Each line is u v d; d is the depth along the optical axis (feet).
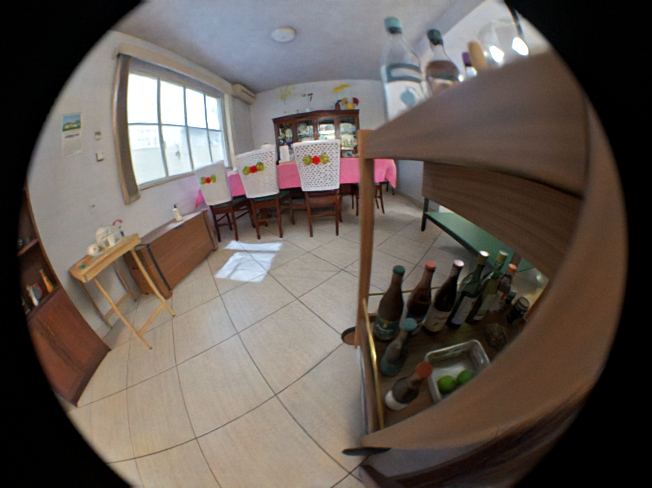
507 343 1.114
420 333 1.628
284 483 0.688
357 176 5.471
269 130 11.486
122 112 1.814
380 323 1.488
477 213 0.614
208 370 1.959
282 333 2.696
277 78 8.201
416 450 0.891
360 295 1.670
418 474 0.372
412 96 0.615
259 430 1.276
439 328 1.475
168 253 3.569
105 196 2.250
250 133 11.245
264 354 2.324
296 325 2.842
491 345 1.169
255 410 1.517
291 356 2.298
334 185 5.277
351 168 5.356
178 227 3.825
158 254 3.217
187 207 5.970
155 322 2.676
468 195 0.662
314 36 4.248
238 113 9.077
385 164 5.175
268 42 4.243
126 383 1.208
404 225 6.451
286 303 3.345
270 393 1.758
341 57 6.235
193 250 4.594
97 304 1.901
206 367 2.000
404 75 0.562
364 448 0.868
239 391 1.736
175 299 3.437
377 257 4.578
